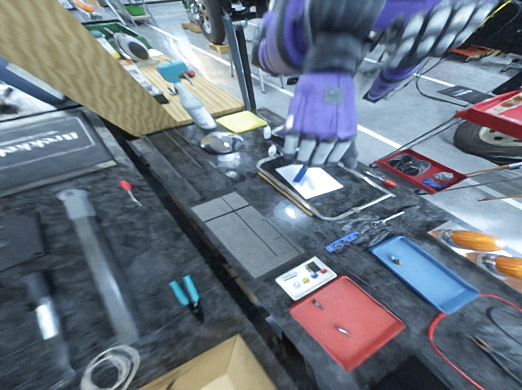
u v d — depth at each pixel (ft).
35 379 0.977
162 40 11.700
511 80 4.264
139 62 3.375
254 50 1.393
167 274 1.271
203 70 9.107
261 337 1.075
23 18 1.100
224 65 9.427
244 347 1.023
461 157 5.495
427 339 1.058
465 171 5.176
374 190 1.667
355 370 0.986
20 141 2.080
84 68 1.461
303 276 1.252
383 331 1.070
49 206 1.597
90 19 4.450
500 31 3.995
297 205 1.526
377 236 1.416
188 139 2.099
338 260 1.316
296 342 1.055
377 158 5.500
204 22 9.213
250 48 6.913
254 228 1.307
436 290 1.194
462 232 1.249
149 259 1.331
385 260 1.305
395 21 0.933
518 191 4.769
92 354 1.033
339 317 1.115
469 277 1.245
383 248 1.354
